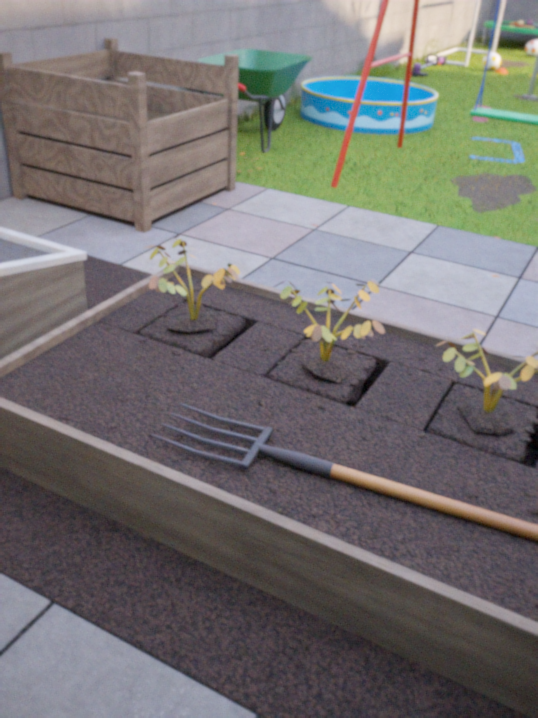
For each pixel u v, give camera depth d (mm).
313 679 1465
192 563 1718
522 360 2201
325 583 1541
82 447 1756
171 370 2098
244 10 5454
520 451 1843
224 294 2563
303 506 1627
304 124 5848
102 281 3058
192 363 2142
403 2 8384
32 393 1962
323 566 1520
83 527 1802
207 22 5079
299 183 4431
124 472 1718
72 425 1846
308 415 1939
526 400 2060
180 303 2471
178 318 2351
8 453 1935
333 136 5541
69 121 3514
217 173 4062
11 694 1403
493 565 1501
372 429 1899
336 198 4211
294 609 1616
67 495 1884
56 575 1665
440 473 1754
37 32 3771
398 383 2104
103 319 2353
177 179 3764
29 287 2445
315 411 1957
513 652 1366
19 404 1914
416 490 1642
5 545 1737
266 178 4440
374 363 2211
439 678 1482
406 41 8862
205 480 1687
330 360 2145
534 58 10223
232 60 3837
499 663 1396
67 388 1992
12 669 1450
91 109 3416
